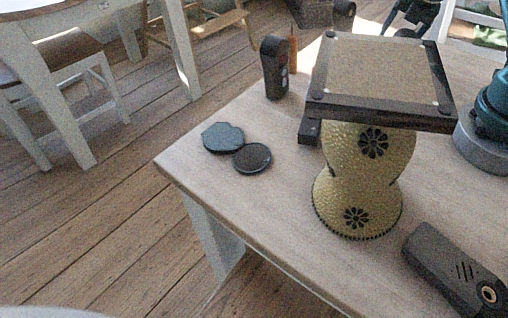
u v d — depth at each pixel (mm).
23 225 1189
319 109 310
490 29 1541
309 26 2495
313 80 332
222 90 1862
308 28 2497
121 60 2071
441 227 464
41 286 1045
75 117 1634
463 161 565
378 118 306
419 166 553
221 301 621
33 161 1404
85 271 1059
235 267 679
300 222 465
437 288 385
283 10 2751
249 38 2159
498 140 537
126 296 1001
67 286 1034
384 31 745
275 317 603
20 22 1004
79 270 1062
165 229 1190
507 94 494
